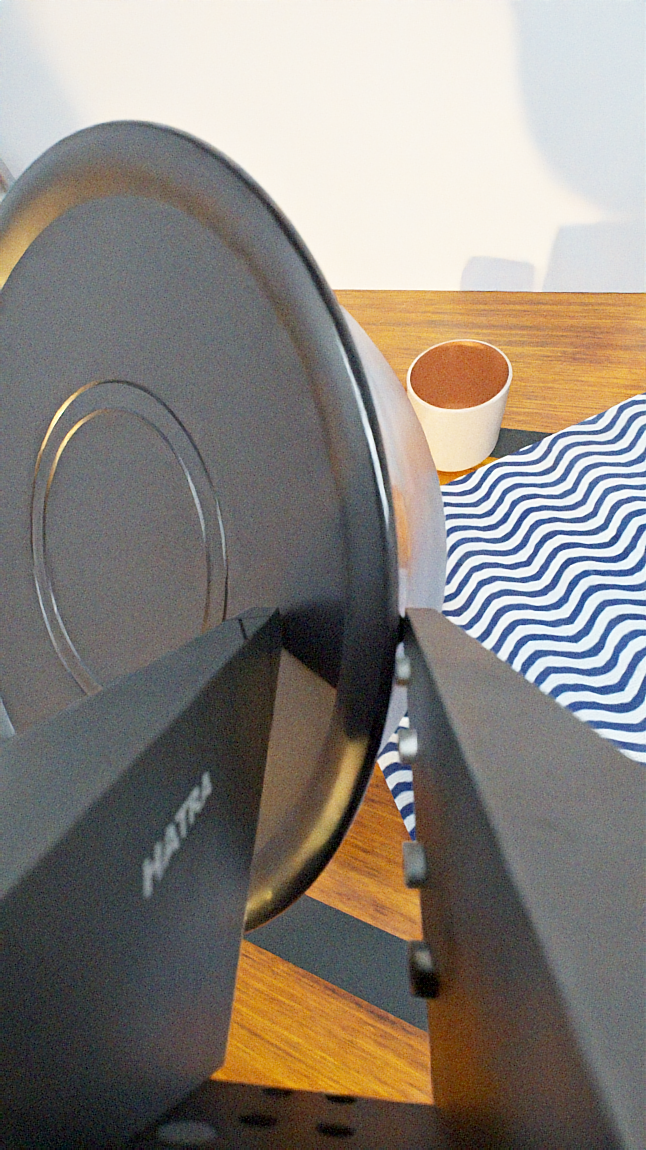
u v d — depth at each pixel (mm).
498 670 59
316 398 84
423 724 67
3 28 420
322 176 446
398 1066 243
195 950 52
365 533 77
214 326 106
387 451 98
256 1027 262
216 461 118
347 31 351
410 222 458
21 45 428
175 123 446
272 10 354
